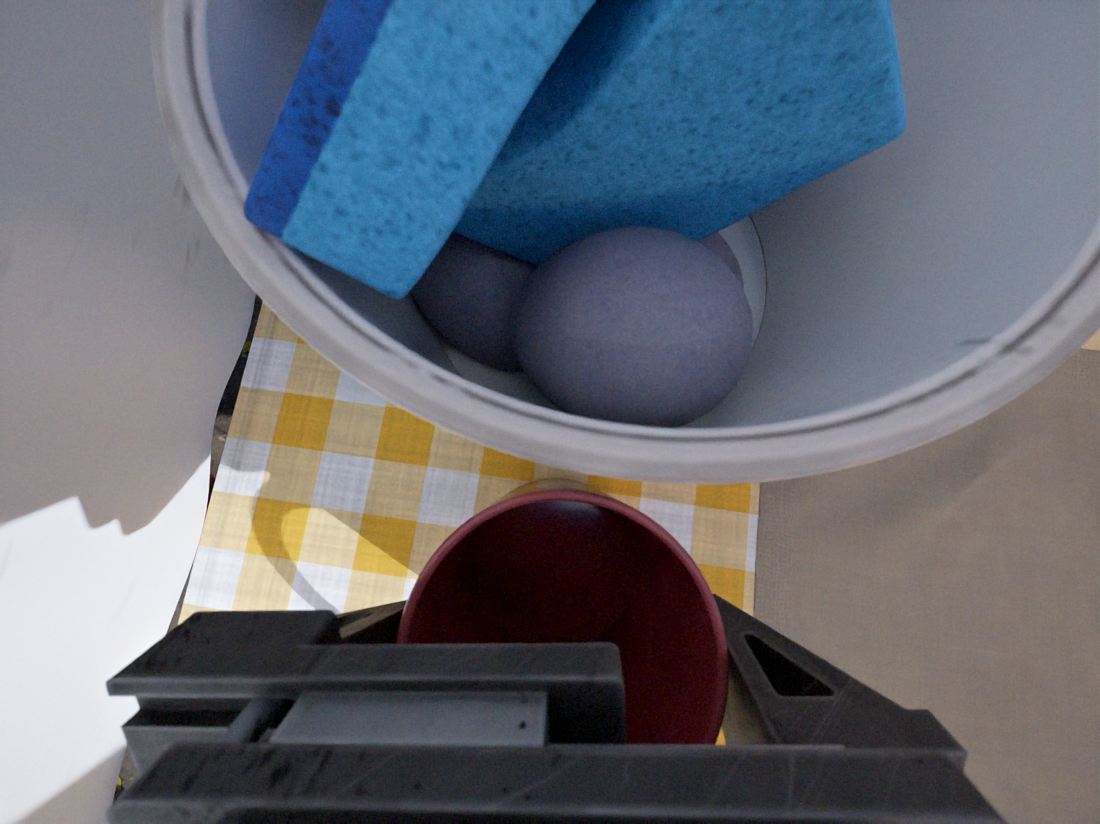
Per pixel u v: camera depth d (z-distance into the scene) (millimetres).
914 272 106
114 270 144
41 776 147
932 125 112
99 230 138
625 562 187
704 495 195
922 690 180
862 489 194
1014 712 179
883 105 77
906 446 58
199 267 178
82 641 150
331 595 189
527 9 54
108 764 172
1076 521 191
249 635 74
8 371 123
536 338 105
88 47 130
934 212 108
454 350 192
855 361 98
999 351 62
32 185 120
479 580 187
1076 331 61
